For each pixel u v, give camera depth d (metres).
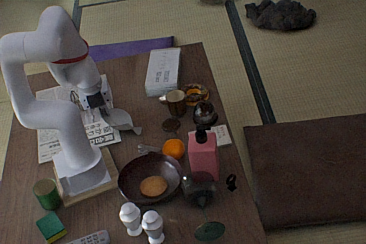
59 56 1.296
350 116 2.023
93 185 1.513
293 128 2.002
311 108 2.168
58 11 1.322
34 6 3.264
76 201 1.486
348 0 2.800
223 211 1.397
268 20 2.660
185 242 1.337
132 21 2.945
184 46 2.055
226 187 1.461
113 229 1.401
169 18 2.914
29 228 1.444
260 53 2.528
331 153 1.891
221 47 2.615
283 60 2.457
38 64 2.728
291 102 2.215
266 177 1.843
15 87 1.345
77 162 1.471
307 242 1.672
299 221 1.696
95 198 1.497
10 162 1.666
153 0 3.108
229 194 1.440
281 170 1.857
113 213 1.444
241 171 1.500
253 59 2.497
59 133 1.414
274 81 2.342
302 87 2.282
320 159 1.886
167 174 1.513
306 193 1.747
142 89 1.873
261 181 1.834
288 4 2.681
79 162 1.471
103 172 1.530
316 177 1.804
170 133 1.669
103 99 1.583
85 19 3.040
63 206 1.490
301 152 1.909
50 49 1.269
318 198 1.724
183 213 1.411
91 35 2.886
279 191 1.773
